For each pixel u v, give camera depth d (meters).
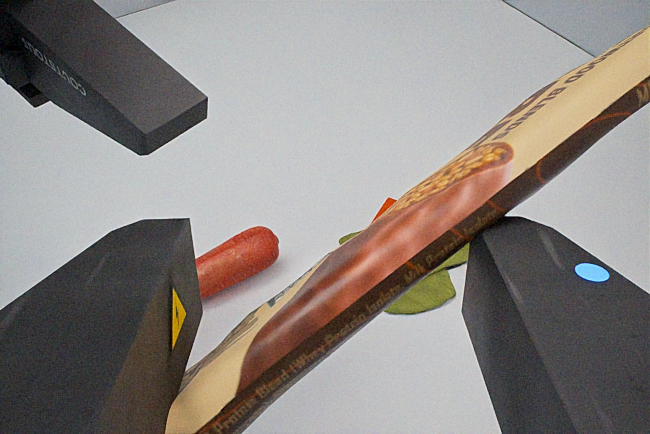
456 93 0.683
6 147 0.658
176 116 0.177
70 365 0.081
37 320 0.090
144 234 0.114
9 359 0.083
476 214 0.112
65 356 0.083
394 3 0.831
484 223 0.113
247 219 0.566
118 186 0.606
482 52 0.737
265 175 0.606
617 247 0.520
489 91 0.682
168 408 0.103
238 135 0.652
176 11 0.848
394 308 0.486
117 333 0.087
